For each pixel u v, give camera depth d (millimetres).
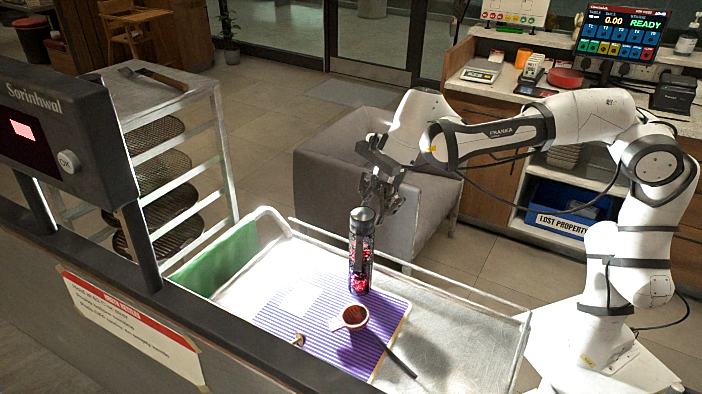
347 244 2754
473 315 1213
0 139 525
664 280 1017
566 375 1244
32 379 983
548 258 2684
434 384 1042
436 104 1007
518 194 2631
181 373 697
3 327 1095
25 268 839
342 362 1082
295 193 2359
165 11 4411
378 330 1161
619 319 1167
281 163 3547
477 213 2808
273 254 1398
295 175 2294
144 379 808
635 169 895
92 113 429
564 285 2503
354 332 1155
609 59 2221
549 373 1247
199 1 4877
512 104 2379
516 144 918
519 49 2664
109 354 839
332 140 2366
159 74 1275
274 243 1425
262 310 1209
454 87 2471
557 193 2877
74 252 693
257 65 5471
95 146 442
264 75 5188
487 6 2671
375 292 1270
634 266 1037
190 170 1382
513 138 914
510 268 2607
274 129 4042
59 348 995
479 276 2547
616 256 1091
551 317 1411
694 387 2009
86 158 447
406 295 1267
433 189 2405
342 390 511
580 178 2456
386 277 1324
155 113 1181
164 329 647
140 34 4510
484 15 2688
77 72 4499
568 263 2652
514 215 2776
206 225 2884
